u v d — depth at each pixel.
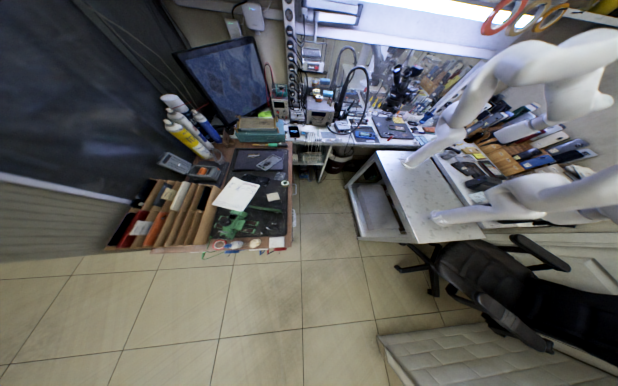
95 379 0.774
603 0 0.539
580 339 0.546
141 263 1.057
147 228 0.443
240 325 0.942
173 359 0.838
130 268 1.035
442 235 0.663
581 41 0.327
